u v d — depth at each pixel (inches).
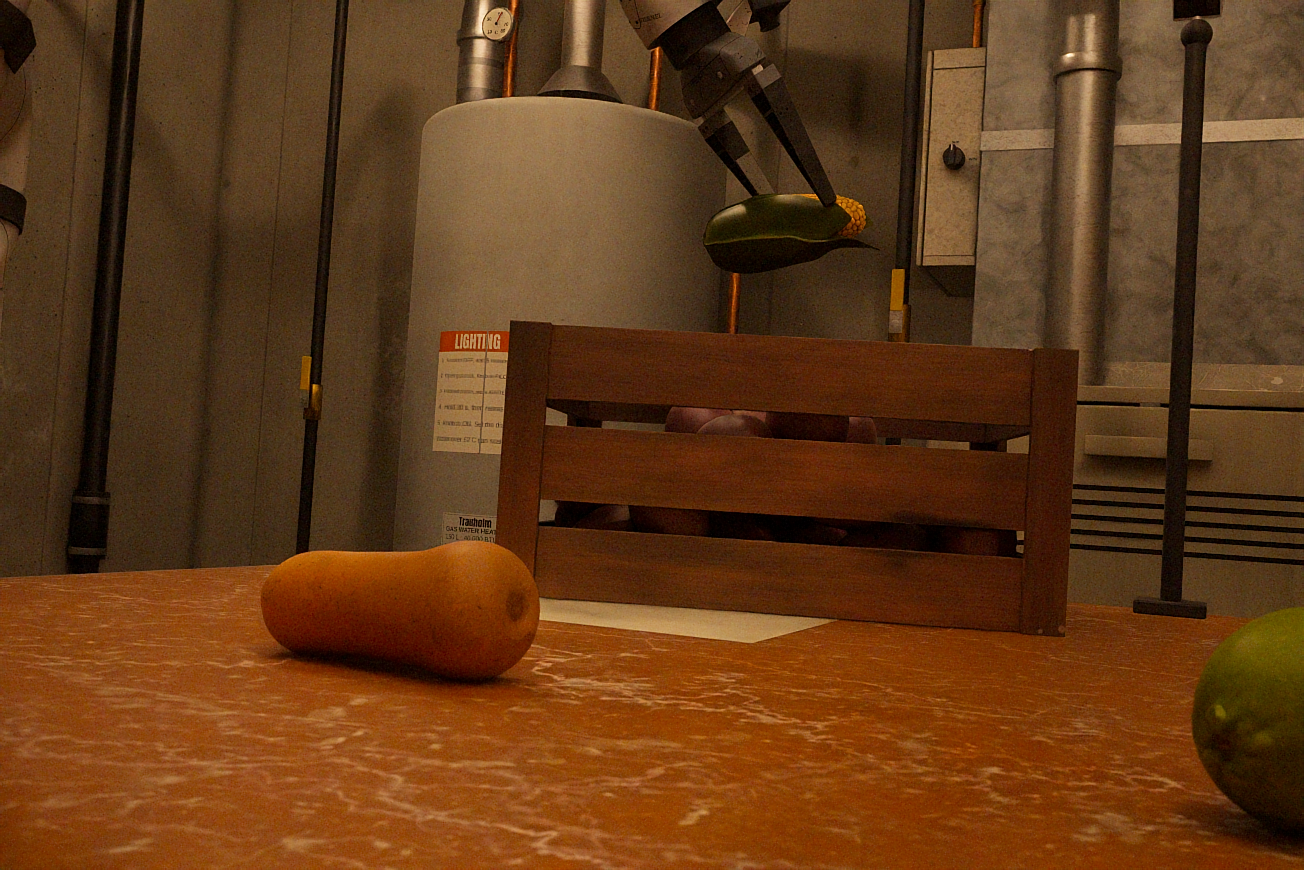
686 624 32.07
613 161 83.69
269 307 119.55
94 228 108.55
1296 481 58.41
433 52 114.69
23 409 102.66
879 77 99.64
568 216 83.04
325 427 116.44
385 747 15.75
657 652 26.39
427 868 11.04
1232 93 68.30
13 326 101.45
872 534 36.89
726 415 37.79
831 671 25.16
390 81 116.18
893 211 98.59
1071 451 35.13
